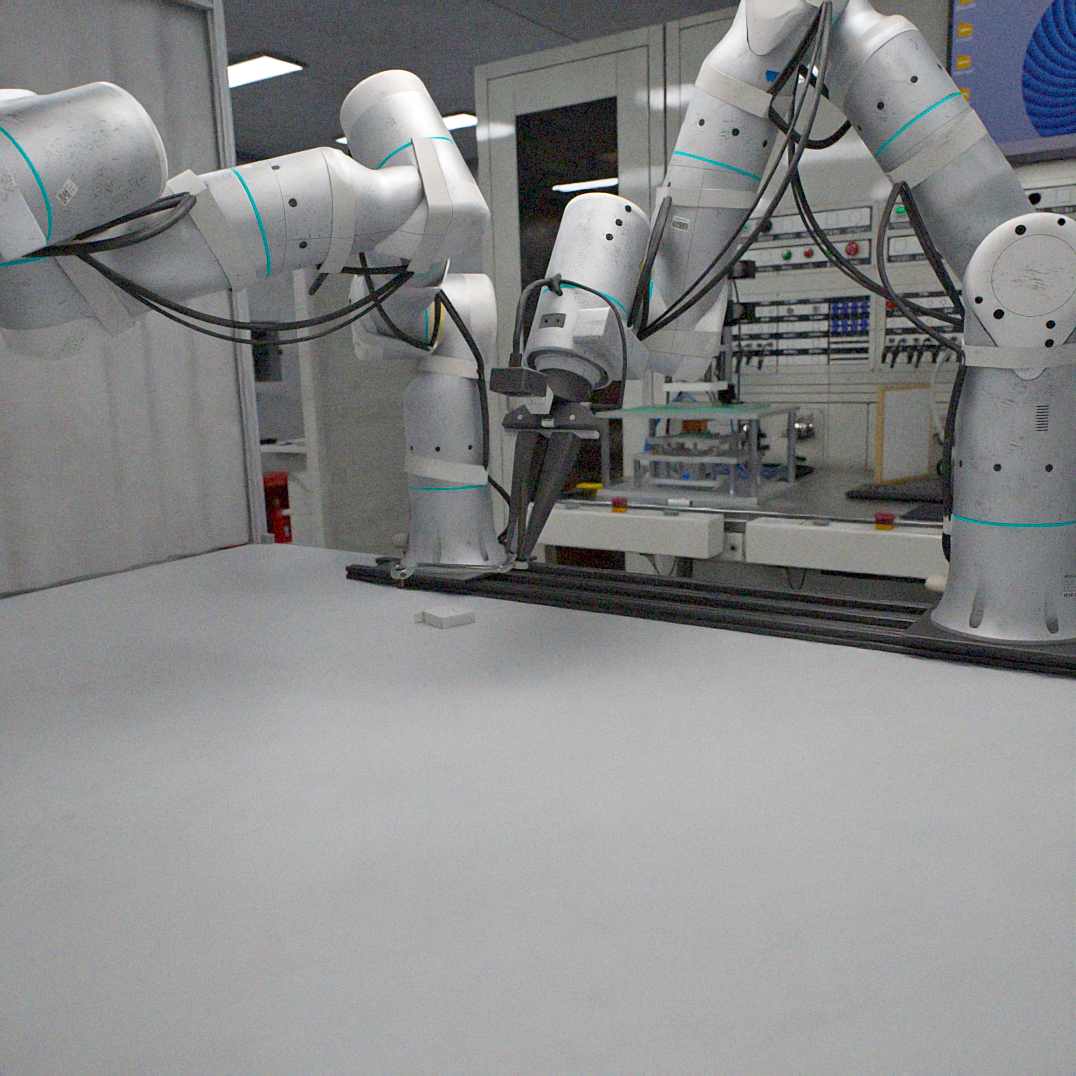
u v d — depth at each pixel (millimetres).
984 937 565
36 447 1529
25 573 1529
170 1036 505
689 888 627
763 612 1237
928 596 2035
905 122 1048
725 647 1126
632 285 1061
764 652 1103
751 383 3038
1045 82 2469
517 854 676
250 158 5917
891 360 2698
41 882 661
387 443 3645
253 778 815
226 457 1829
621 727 898
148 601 1440
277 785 800
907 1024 495
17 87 1471
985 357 997
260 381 5768
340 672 1083
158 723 947
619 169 3157
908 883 624
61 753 881
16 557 1521
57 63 1509
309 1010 521
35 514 1532
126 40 1613
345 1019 513
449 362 1406
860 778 776
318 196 932
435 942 578
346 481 3483
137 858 689
